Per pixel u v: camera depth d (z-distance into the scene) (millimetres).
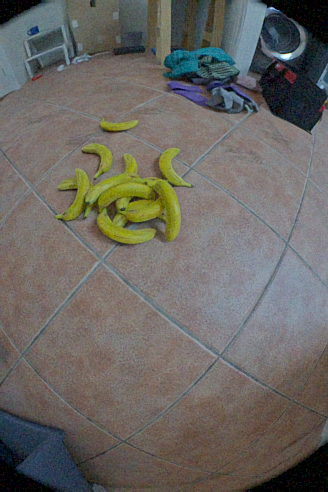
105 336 362
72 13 470
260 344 347
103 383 326
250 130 565
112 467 219
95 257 416
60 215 436
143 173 487
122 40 958
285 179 492
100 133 547
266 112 630
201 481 179
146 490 165
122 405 307
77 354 347
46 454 142
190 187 467
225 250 419
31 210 458
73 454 230
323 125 685
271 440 226
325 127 680
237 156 514
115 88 666
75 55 1014
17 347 341
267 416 270
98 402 308
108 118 576
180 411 301
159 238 429
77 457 226
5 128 626
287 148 547
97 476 192
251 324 364
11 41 413
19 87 824
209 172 489
